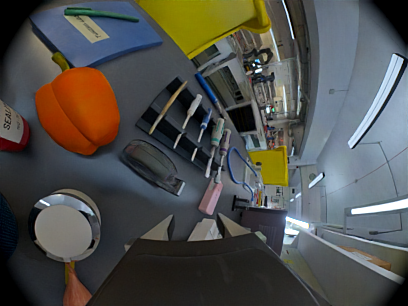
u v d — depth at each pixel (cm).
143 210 13.6
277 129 597.0
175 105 19.1
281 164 182.0
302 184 342.4
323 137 218.7
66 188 5.7
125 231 10.7
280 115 469.6
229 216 38.5
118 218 10.4
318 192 283.0
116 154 11.2
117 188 11.0
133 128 13.2
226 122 40.2
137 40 10.0
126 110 12.0
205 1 23.9
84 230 5.0
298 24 97.4
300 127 436.5
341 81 79.6
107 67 8.4
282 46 198.6
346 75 64.5
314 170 325.6
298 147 410.8
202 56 143.8
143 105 14.2
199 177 25.1
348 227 82.3
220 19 39.7
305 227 102.7
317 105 153.0
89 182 8.1
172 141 18.5
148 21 10.9
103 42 5.9
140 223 12.8
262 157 209.6
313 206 275.7
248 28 44.7
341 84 83.8
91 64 6.0
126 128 12.3
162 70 16.6
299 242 63.2
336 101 117.1
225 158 37.2
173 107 18.7
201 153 20.6
